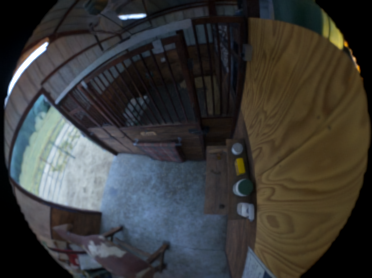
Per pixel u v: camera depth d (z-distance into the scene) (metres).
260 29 0.317
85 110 1.340
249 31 0.433
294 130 0.271
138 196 2.043
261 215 0.433
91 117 1.472
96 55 1.899
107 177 2.464
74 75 1.451
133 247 1.204
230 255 0.750
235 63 1.099
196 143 1.640
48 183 2.848
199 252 1.188
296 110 0.252
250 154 0.784
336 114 0.088
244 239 0.560
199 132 1.342
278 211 0.292
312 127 0.181
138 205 1.920
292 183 0.254
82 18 0.772
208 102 3.148
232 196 0.703
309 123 0.193
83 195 2.211
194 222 1.568
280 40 0.224
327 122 0.122
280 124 0.365
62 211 0.868
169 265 1.058
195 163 2.252
